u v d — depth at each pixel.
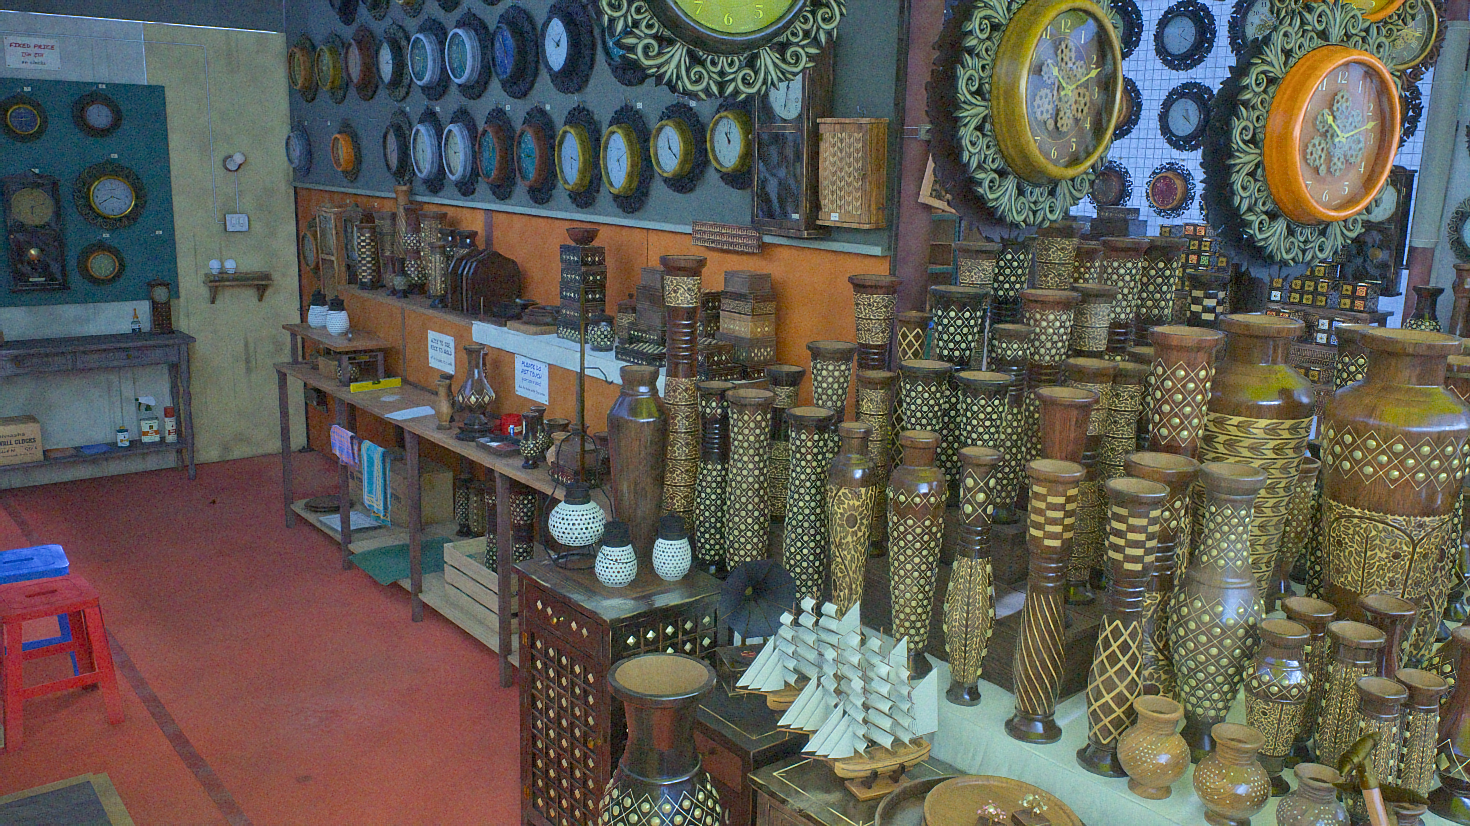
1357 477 2.378
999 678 2.677
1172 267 3.173
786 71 2.482
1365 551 2.402
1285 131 2.489
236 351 6.937
